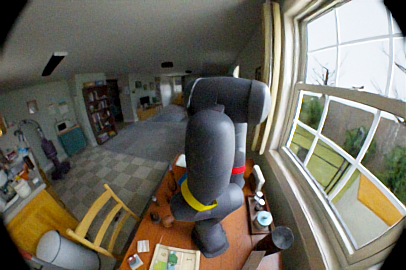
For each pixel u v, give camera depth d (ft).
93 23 1.470
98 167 5.606
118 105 19.830
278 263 0.799
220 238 1.208
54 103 4.296
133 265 0.769
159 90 21.503
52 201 1.048
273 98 2.142
